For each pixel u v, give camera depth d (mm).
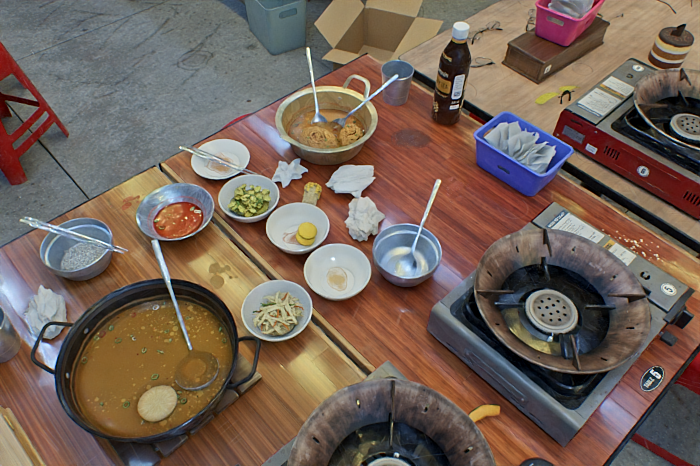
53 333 1021
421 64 1516
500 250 983
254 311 1030
